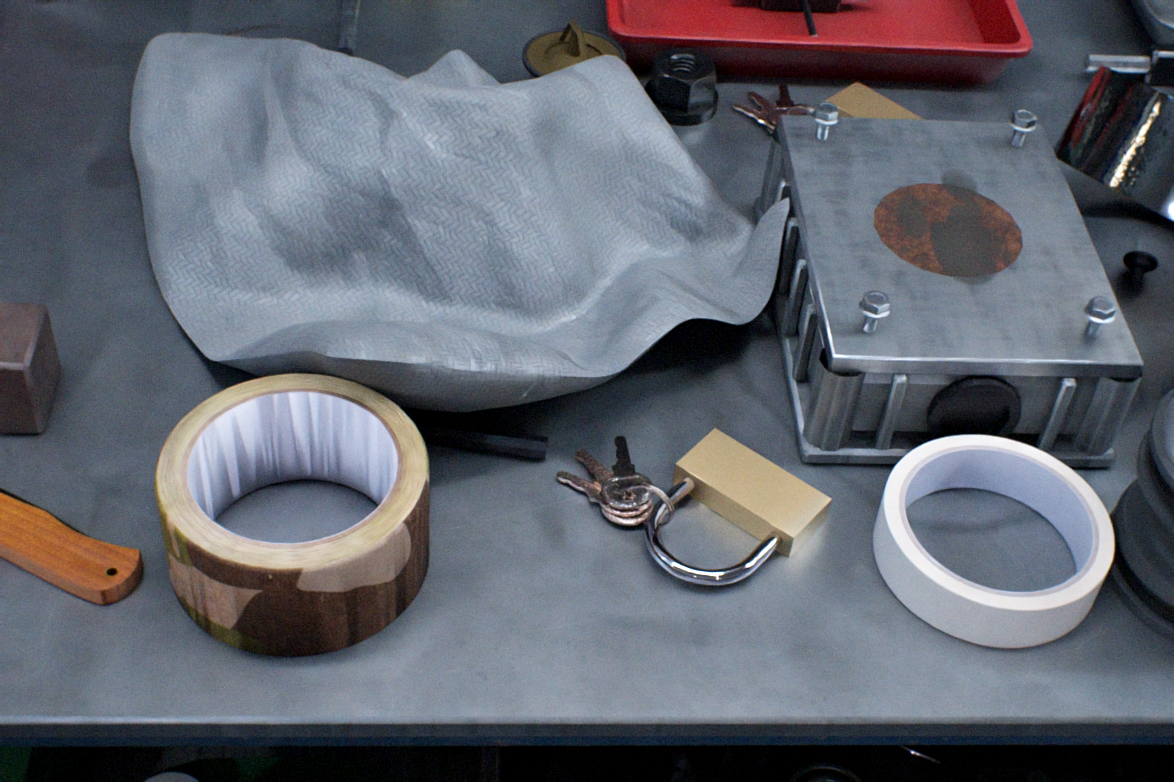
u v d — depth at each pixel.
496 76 0.884
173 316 0.725
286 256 0.730
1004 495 0.687
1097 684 0.619
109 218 0.771
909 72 0.907
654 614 0.626
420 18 0.920
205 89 0.789
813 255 0.697
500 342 0.649
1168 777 1.268
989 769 1.370
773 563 0.649
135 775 1.334
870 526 0.668
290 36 0.896
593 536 0.652
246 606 0.578
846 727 0.601
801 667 0.613
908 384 0.667
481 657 0.605
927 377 0.668
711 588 0.637
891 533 0.634
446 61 0.861
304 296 0.733
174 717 0.576
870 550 0.658
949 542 0.665
